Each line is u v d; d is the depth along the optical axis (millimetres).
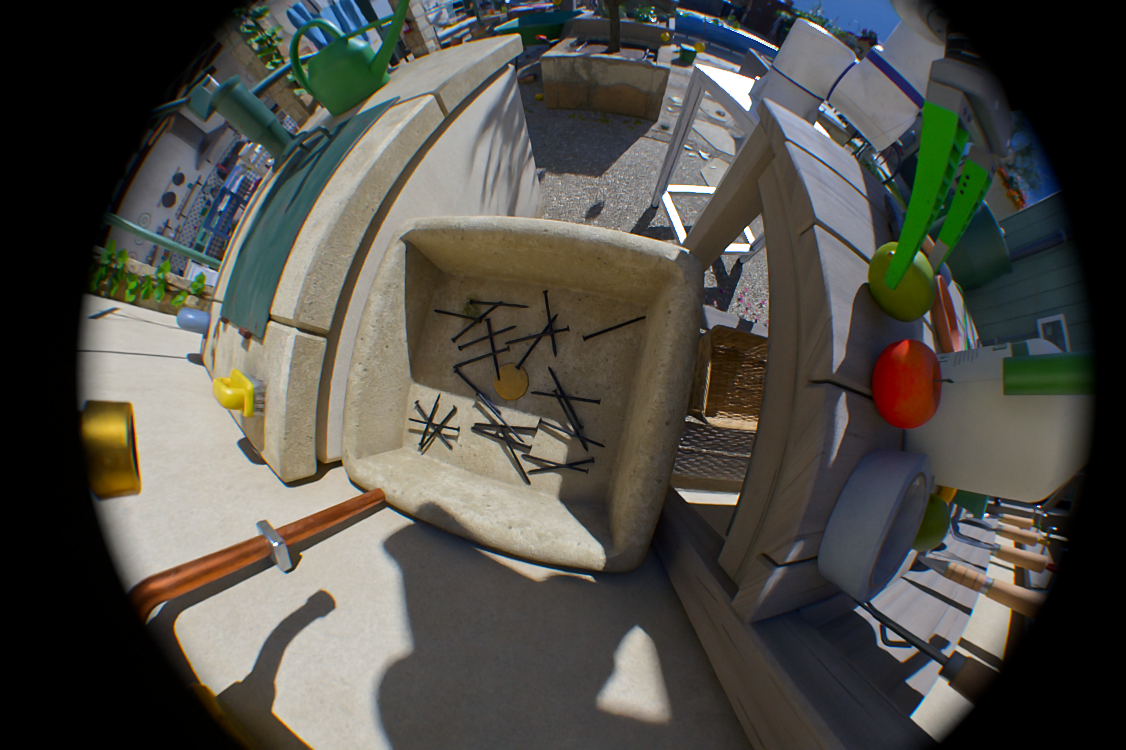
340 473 269
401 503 246
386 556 171
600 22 618
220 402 82
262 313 157
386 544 189
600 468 380
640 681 99
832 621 90
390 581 141
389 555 175
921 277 59
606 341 394
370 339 270
